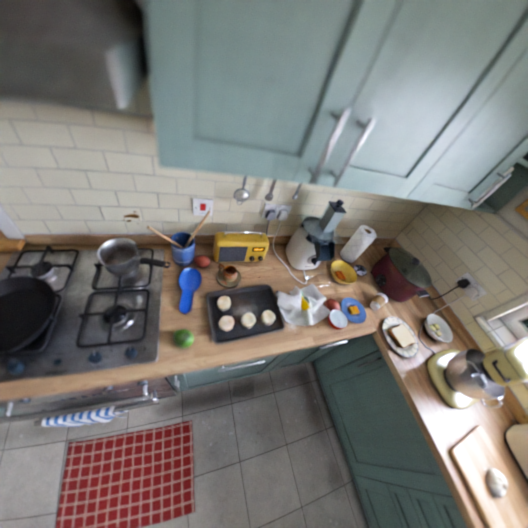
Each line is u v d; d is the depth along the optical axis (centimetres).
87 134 57.8
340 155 51.3
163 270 90.1
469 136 55.4
